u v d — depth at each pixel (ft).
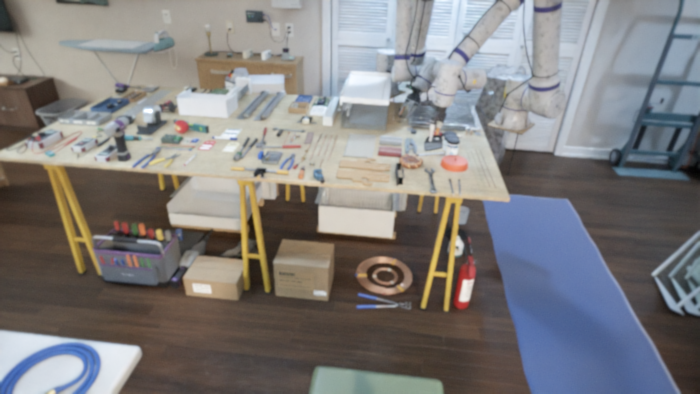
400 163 6.974
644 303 8.252
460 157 7.153
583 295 8.382
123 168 6.750
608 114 13.134
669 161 13.306
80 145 7.126
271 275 8.624
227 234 9.752
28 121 13.996
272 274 8.650
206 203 10.510
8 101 13.711
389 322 7.660
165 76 14.119
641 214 10.988
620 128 13.304
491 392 6.530
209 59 12.603
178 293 8.122
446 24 12.482
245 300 8.017
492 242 9.783
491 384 6.648
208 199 10.674
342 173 6.713
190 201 10.567
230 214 10.122
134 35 13.557
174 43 12.980
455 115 8.758
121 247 8.547
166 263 8.073
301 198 11.177
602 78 12.638
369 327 7.548
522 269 8.996
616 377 6.813
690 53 12.049
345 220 9.528
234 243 9.477
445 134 7.732
